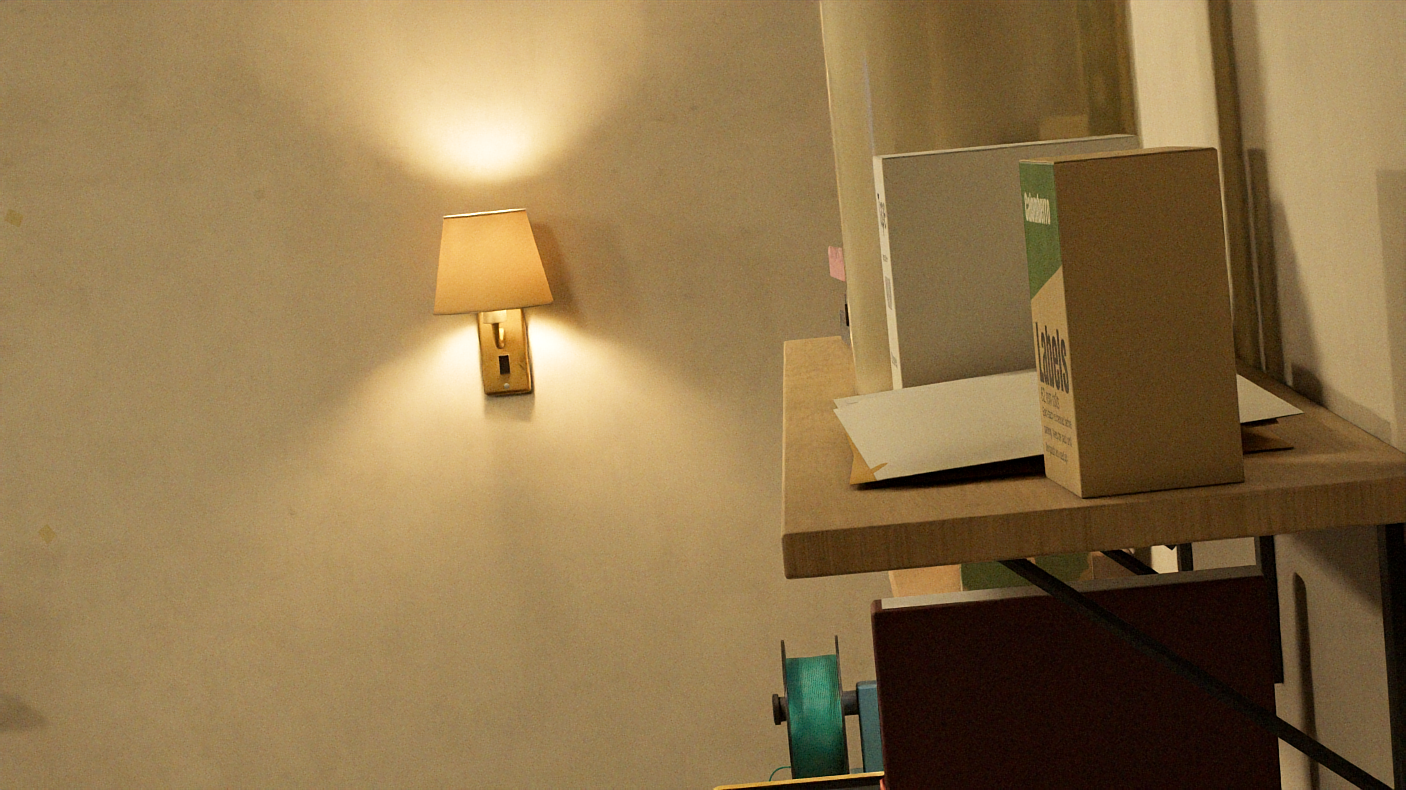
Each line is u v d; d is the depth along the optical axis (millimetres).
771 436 5289
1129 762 1818
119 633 5338
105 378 5306
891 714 1821
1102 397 1393
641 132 5256
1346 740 1705
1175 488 1398
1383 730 1583
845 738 3351
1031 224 1457
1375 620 1580
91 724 5351
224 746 5348
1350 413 1602
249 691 5340
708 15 5239
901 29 1903
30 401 5311
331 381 5298
